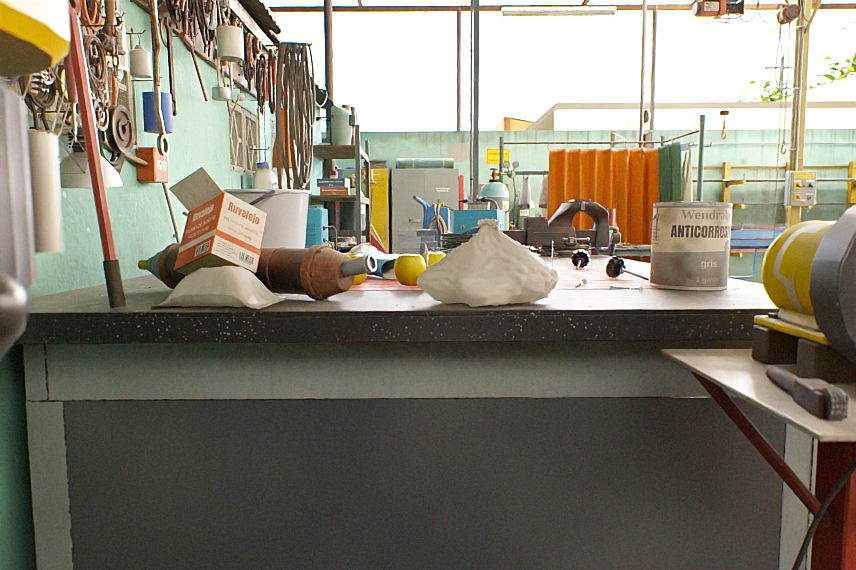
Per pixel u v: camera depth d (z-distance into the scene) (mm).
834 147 8918
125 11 1843
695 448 1278
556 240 2821
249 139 3297
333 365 1261
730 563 1302
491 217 3667
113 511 1290
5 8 415
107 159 1579
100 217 1127
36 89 1213
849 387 840
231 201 1217
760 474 1283
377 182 8515
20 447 1347
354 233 5598
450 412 1270
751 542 1297
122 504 1288
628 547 1298
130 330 1122
